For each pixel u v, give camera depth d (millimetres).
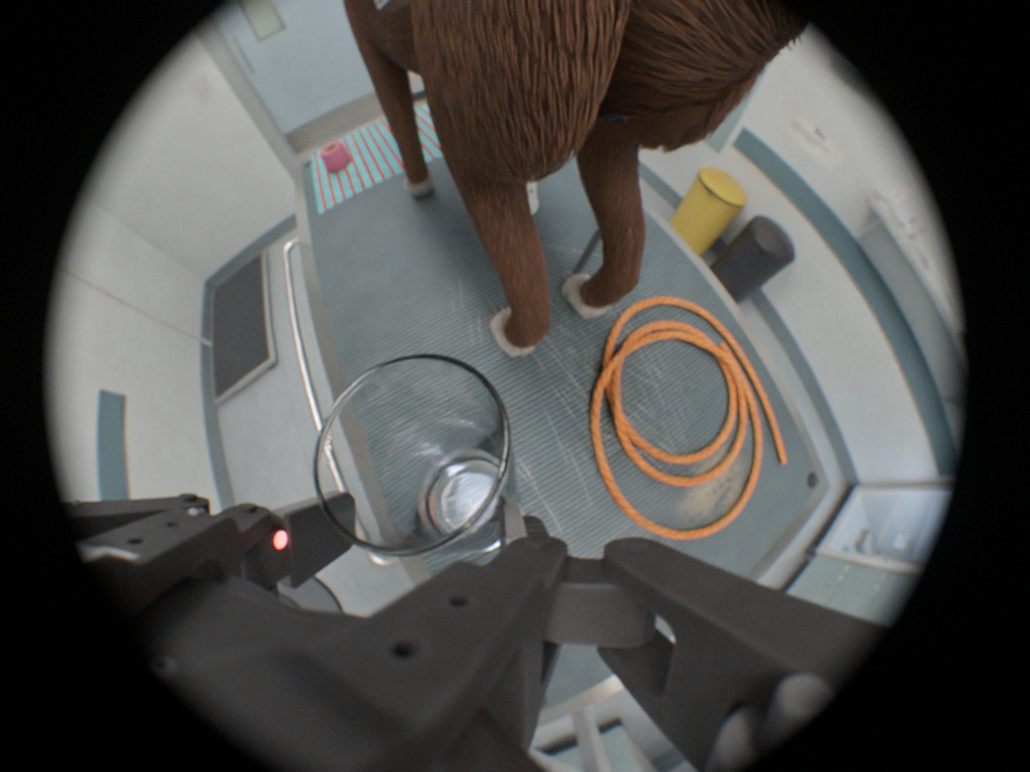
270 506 1045
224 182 979
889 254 487
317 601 826
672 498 280
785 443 289
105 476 414
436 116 108
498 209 156
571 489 289
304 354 372
